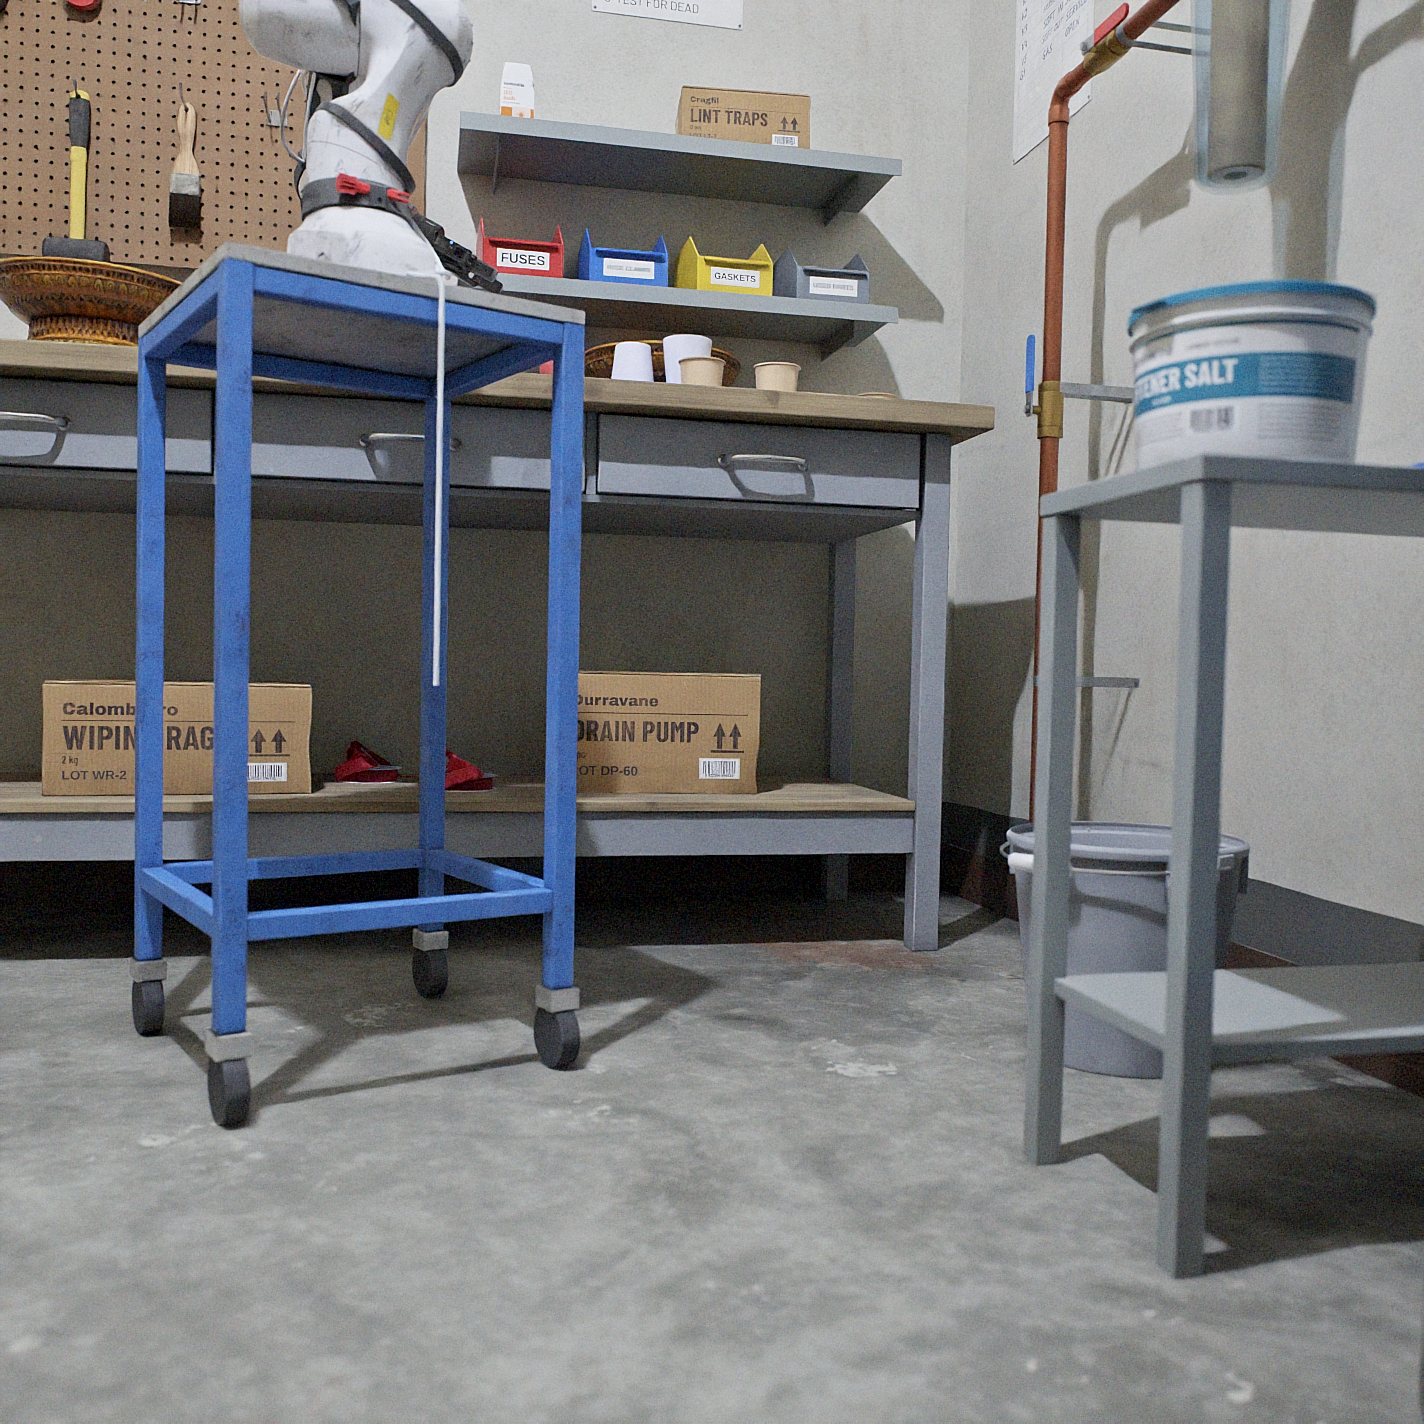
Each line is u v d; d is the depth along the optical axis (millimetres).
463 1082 1415
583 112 2520
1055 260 1979
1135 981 1198
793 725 2660
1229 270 1797
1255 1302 948
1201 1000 978
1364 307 1029
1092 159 2175
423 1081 1415
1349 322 1016
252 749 2000
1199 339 1029
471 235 2484
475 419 1947
